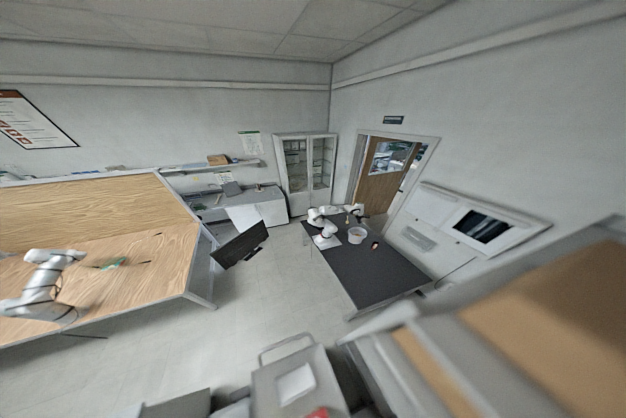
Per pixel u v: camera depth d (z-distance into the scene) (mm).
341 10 1010
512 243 987
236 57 1752
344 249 1775
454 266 1442
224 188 2517
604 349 220
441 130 1202
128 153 2045
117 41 1360
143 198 1806
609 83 635
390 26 1209
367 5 968
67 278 1489
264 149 2556
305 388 821
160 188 1792
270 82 1993
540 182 864
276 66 1906
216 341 1589
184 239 1934
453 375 325
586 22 622
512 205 987
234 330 1668
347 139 2272
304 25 1172
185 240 1918
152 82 1665
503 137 933
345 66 1871
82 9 952
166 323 1735
